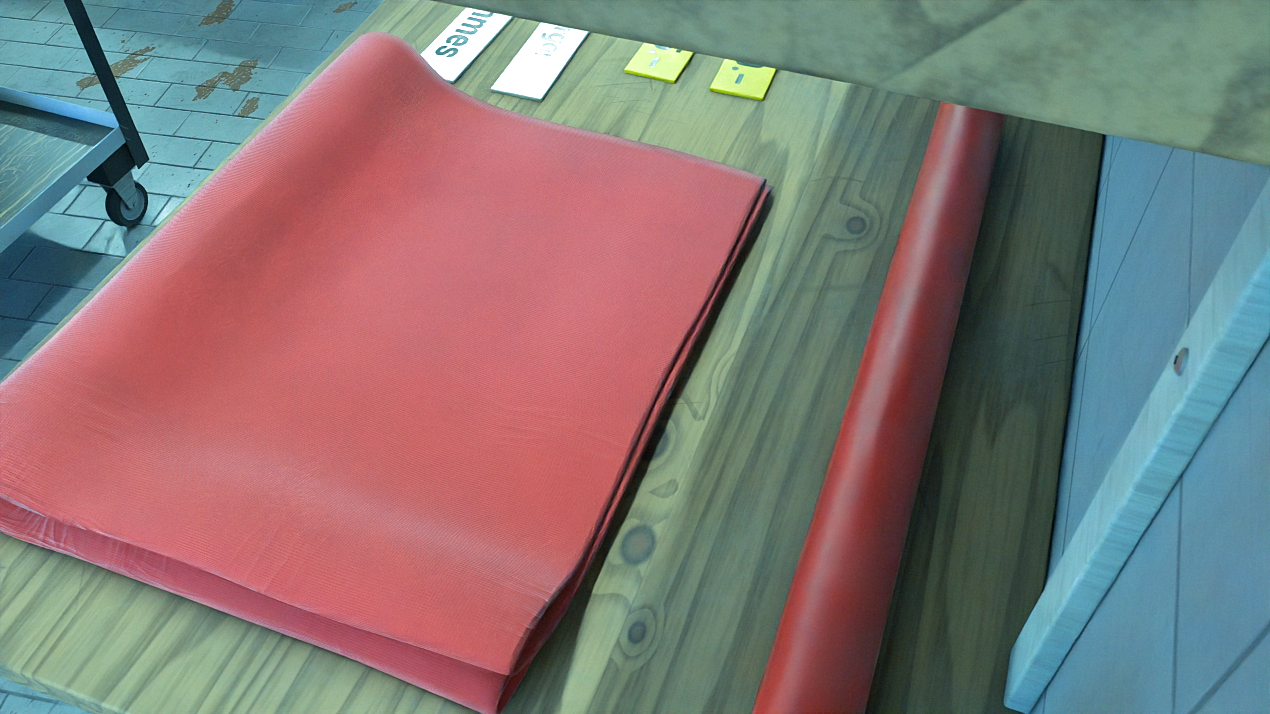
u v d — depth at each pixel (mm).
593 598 503
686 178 686
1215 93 108
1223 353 295
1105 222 635
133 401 545
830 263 656
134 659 483
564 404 564
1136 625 340
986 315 626
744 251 663
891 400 521
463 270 638
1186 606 296
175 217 622
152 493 498
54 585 509
